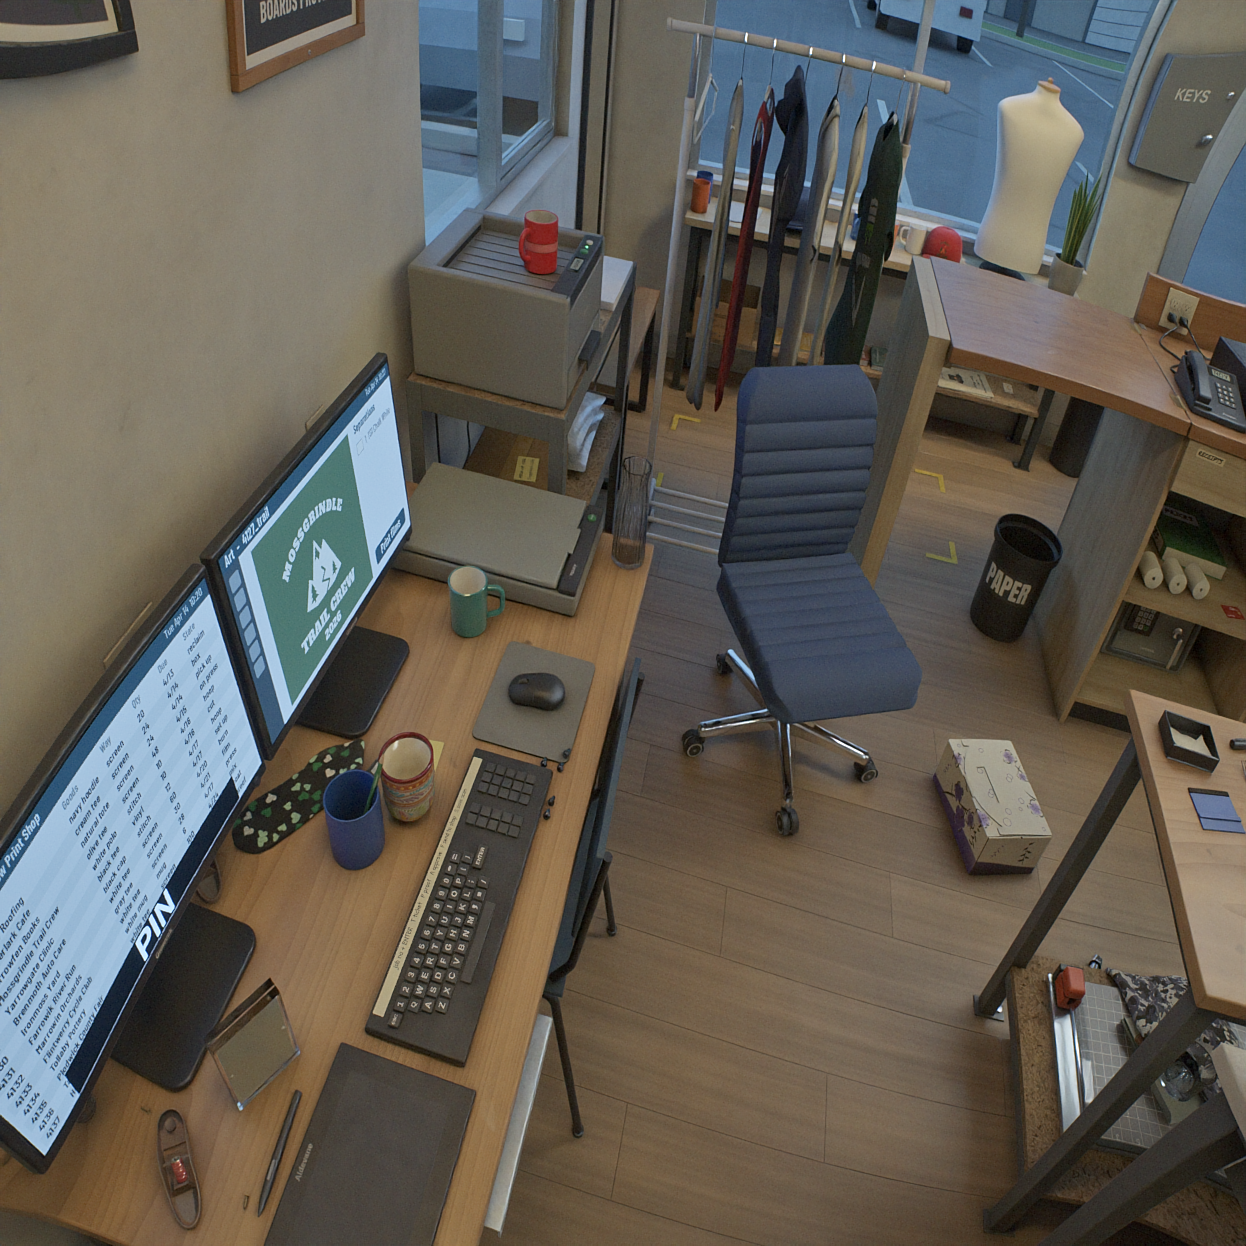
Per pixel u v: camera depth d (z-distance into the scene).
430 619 1.631
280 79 1.242
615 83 3.668
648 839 2.256
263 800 1.304
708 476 3.548
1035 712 2.749
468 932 1.174
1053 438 4.025
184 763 1.016
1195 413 2.105
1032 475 3.831
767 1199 1.683
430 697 1.491
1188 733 1.421
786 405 2.143
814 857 2.272
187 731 1.015
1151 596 2.441
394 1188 0.952
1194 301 2.420
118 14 0.860
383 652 1.539
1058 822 2.436
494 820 1.309
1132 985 1.818
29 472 0.893
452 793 1.354
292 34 1.229
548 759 1.417
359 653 1.532
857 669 2.081
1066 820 2.443
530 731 1.454
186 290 1.132
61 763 0.800
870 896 2.206
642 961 2.017
